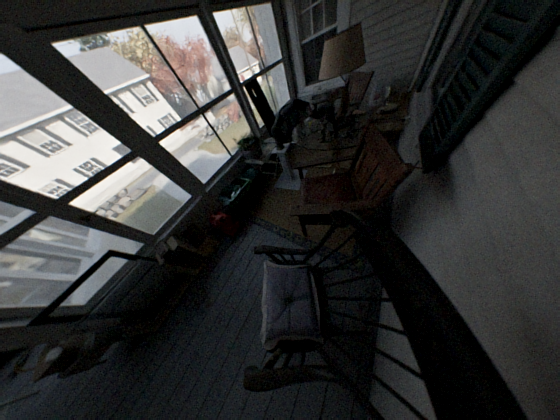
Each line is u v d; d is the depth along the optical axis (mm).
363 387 742
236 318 1198
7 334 823
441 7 1403
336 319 961
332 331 891
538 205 274
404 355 548
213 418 866
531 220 287
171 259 1479
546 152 289
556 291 228
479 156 458
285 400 811
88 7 824
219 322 1226
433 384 222
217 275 1547
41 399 1351
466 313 364
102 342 1343
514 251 296
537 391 211
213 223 1758
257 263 1466
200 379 1015
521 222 301
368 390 730
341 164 1960
